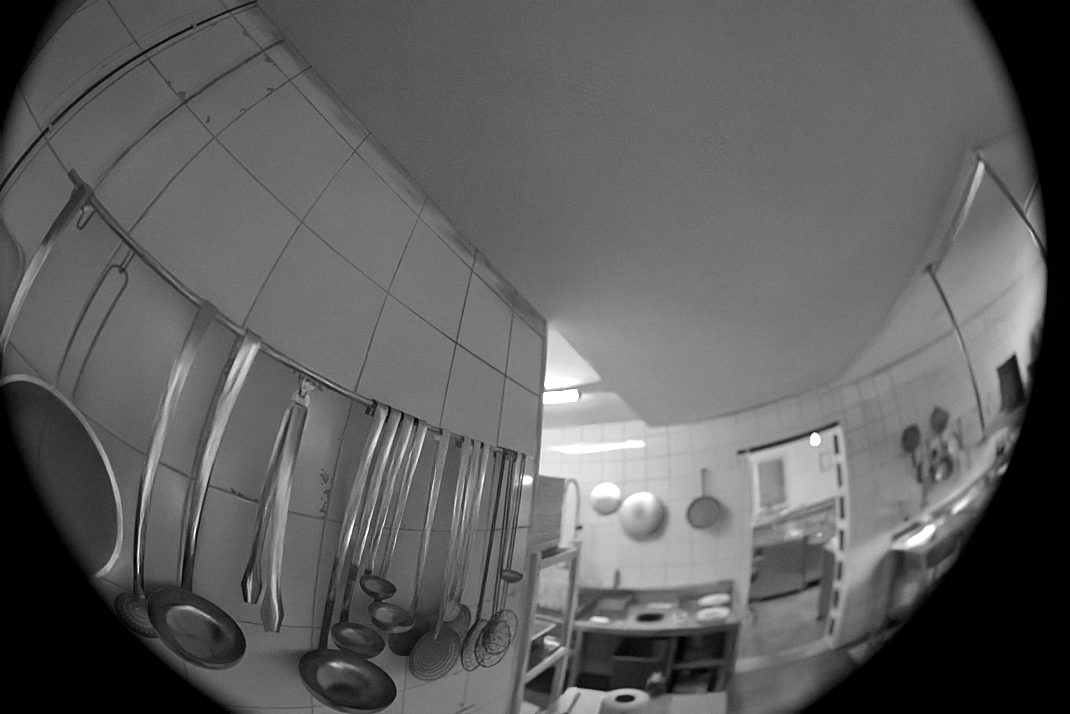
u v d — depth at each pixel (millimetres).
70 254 104
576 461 2660
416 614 304
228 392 244
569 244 830
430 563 418
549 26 430
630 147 594
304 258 430
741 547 1405
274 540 191
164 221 235
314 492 320
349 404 430
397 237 624
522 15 419
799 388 1758
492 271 911
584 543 2089
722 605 1029
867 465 1102
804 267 778
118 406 132
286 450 264
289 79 435
